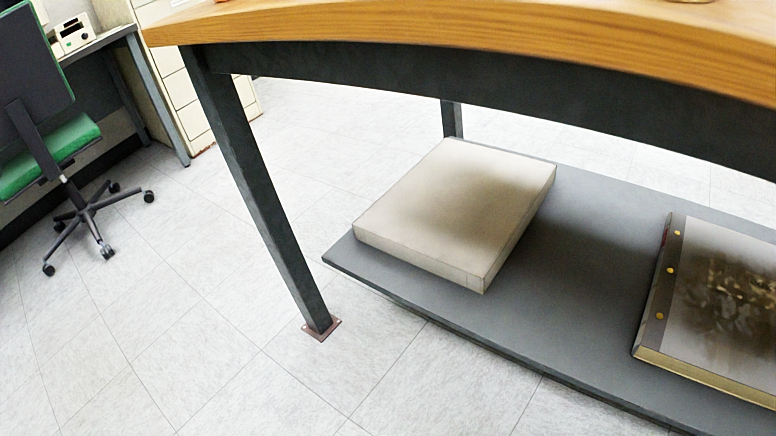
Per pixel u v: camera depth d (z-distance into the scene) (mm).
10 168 1198
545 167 897
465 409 752
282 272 834
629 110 222
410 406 780
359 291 1054
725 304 521
